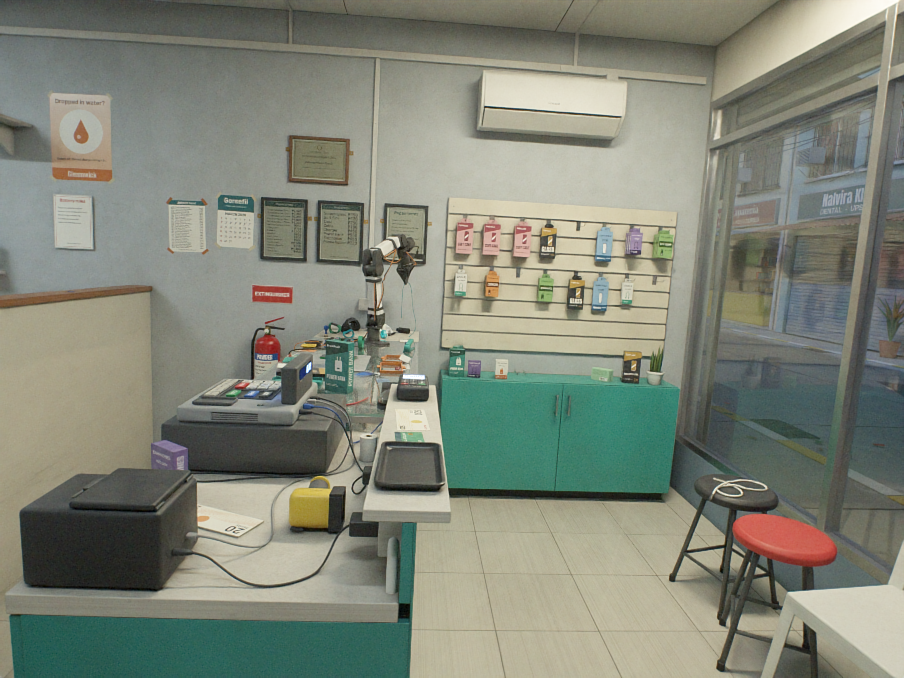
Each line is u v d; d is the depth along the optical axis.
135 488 0.807
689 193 3.452
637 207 3.444
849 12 2.264
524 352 3.524
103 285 3.313
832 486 2.273
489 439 3.274
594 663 1.981
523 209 3.385
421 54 3.223
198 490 1.115
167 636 0.769
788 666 2.005
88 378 2.733
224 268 3.343
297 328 3.418
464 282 3.332
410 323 3.455
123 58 3.151
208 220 3.300
